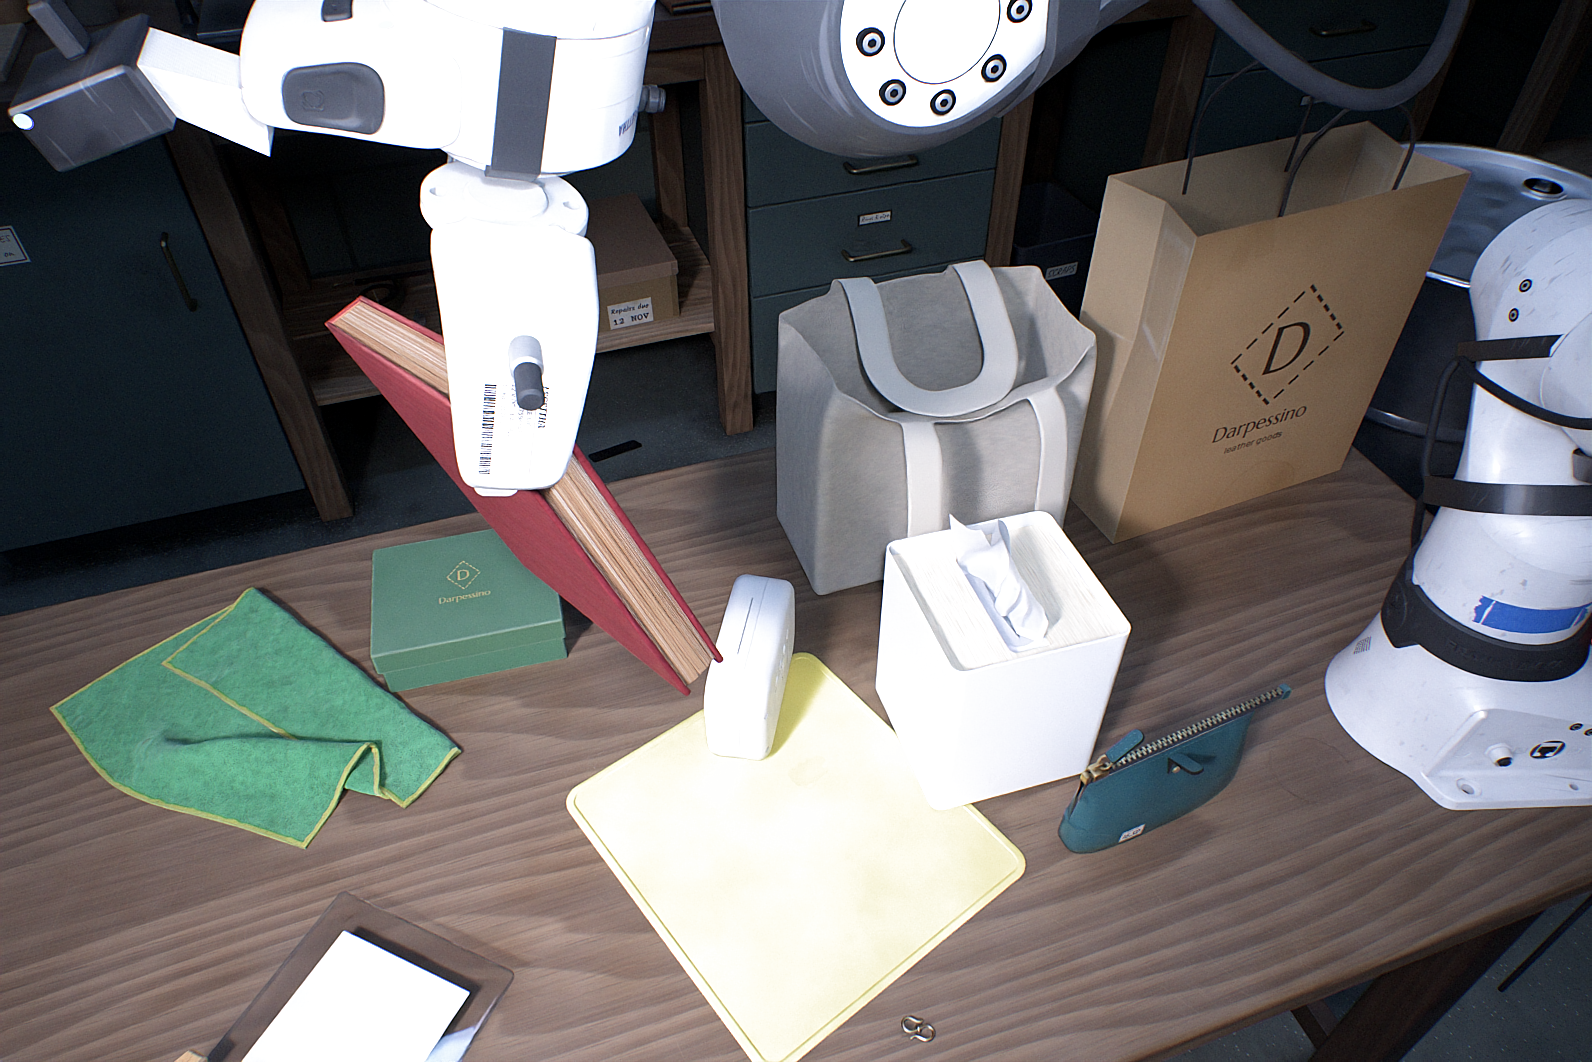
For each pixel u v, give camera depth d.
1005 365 0.859
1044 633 0.724
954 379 1.003
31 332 1.728
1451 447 1.532
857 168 2.021
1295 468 1.039
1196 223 0.932
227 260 1.760
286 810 0.794
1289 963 0.708
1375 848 0.769
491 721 0.856
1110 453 0.965
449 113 0.348
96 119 0.342
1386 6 2.171
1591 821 0.783
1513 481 0.690
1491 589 0.710
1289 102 2.249
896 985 0.699
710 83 1.831
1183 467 0.964
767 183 1.981
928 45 0.279
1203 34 2.081
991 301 0.874
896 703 0.824
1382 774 0.814
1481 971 1.023
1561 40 2.202
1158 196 0.895
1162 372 0.868
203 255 1.738
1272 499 1.042
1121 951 0.715
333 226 2.355
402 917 0.736
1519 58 2.851
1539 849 0.767
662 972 0.707
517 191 0.418
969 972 0.705
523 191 0.419
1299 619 0.929
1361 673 0.830
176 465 1.961
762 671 0.774
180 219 1.691
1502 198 1.592
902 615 0.764
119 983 0.703
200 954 0.717
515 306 0.359
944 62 0.284
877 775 0.814
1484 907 0.735
